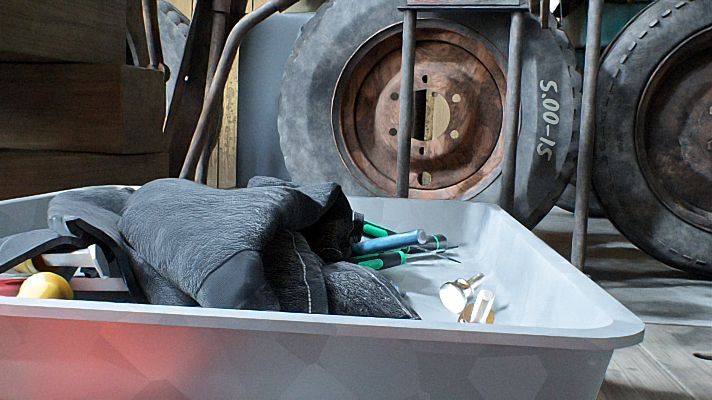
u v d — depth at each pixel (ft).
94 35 3.475
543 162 4.830
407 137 4.860
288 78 5.205
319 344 0.822
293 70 5.181
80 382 0.861
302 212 1.448
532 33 4.778
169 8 7.046
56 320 0.840
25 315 0.812
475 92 5.098
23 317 0.842
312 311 1.067
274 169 5.920
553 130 4.799
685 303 4.390
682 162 5.170
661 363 3.191
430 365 0.818
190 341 0.834
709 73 5.100
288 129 5.227
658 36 4.945
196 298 1.045
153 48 4.424
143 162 3.519
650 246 5.105
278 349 0.828
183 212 1.156
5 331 0.849
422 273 1.803
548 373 0.809
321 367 0.830
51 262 1.377
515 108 4.680
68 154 3.111
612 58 5.014
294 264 1.163
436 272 1.824
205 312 0.810
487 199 4.964
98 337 0.842
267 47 5.851
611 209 5.130
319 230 1.585
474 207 2.274
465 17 4.899
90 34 3.445
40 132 3.373
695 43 4.966
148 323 0.802
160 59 4.455
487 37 4.890
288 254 1.203
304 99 5.169
